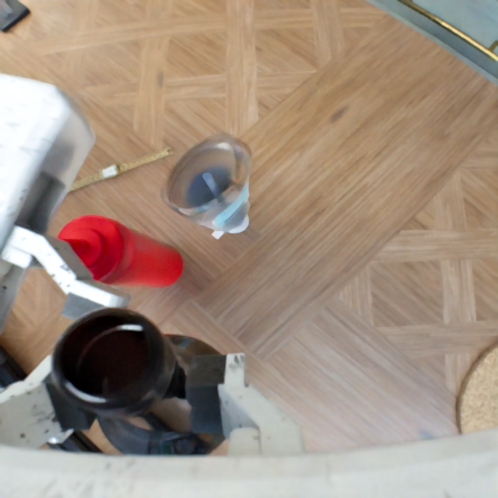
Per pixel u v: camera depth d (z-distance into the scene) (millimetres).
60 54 479
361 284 399
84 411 87
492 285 389
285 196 421
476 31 523
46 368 90
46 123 117
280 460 51
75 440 363
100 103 459
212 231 419
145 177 436
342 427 373
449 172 415
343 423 374
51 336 409
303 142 431
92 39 480
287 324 396
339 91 441
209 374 89
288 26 463
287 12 467
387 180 417
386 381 379
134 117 451
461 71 437
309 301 399
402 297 394
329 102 439
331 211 415
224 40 464
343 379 382
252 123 440
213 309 404
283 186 423
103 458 51
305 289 402
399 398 375
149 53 468
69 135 128
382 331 389
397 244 404
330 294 399
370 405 375
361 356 385
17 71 480
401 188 415
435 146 421
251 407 74
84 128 135
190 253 416
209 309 404
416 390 375
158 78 459
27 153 115
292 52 455
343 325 392
